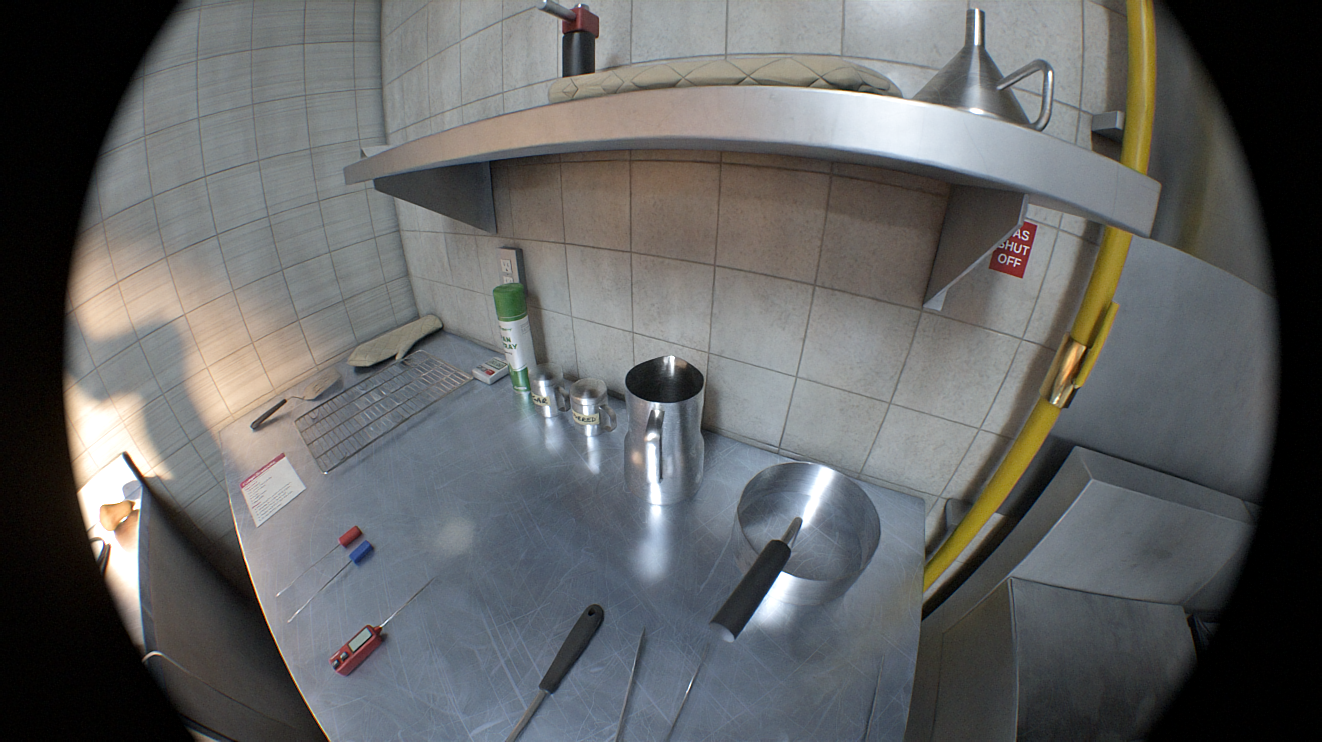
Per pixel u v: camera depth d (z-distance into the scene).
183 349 0.452
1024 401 0.399
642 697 0.309
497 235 0.759
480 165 0.678
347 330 0.905
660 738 0.269
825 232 0.456
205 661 0.229
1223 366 0.175
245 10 0.296
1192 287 0.192
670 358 0.568
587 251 0.659
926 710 0.383
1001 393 0.415
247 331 0.619
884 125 0.164
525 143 0.280
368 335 0.974
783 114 0.187
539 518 0.516
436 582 0.401
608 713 0.291
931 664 0.457
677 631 0.380
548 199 0.649
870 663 0.325
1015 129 0.128
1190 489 0.203
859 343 0.498
